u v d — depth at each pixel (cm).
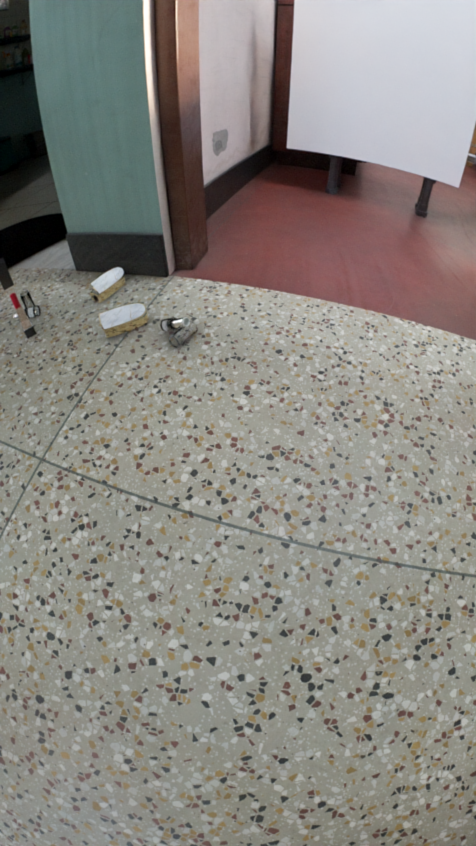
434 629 30.9
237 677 28.6
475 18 35.9
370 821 17.4
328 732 24.9
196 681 28.1
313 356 54.5
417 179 134.1
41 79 34.5
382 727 24.8
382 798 19.3
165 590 33.7
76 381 50.6
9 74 134.1
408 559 36.0
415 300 65.9
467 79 54.5
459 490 41.0
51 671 26.7
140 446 44.1
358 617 32.3
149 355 54.0
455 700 25.6
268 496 40.6
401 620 31.8
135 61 33.2
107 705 25.5
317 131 86.3
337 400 49.4
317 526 38.5
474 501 40.0
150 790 19.9
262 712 26.3
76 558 34.9
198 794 20.2
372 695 27.1
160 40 31.6
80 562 34.7
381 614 32.4
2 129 168.4
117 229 61.4
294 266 71.1
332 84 71.8
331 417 47.6
